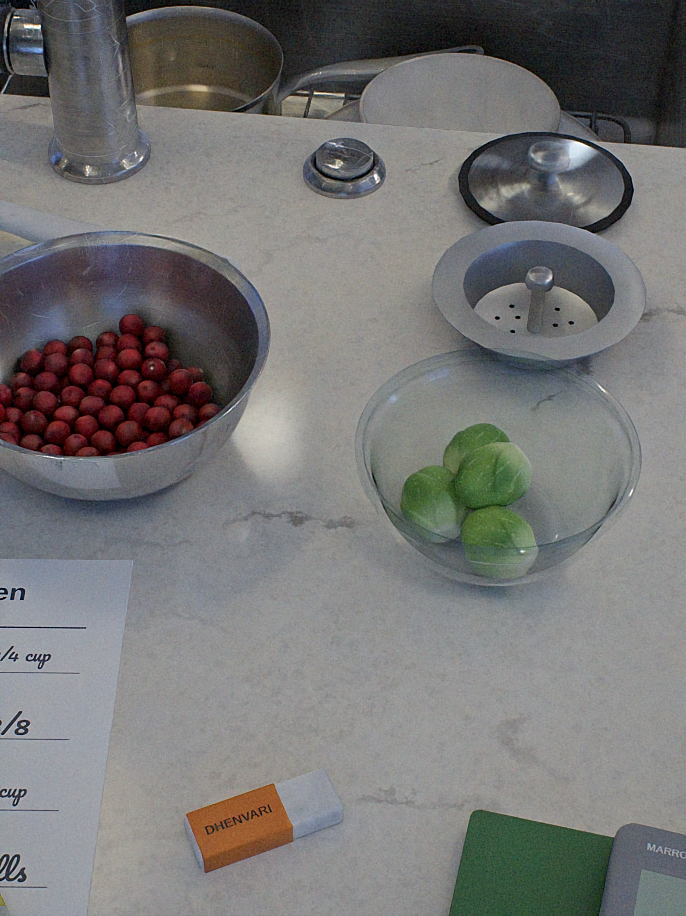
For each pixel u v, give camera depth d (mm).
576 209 930
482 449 741
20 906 639
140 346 821
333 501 789
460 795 676
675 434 822
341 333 873
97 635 731
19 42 916
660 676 718
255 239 929
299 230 934
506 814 669
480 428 771
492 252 877
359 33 1431
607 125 1457
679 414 831
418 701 708
